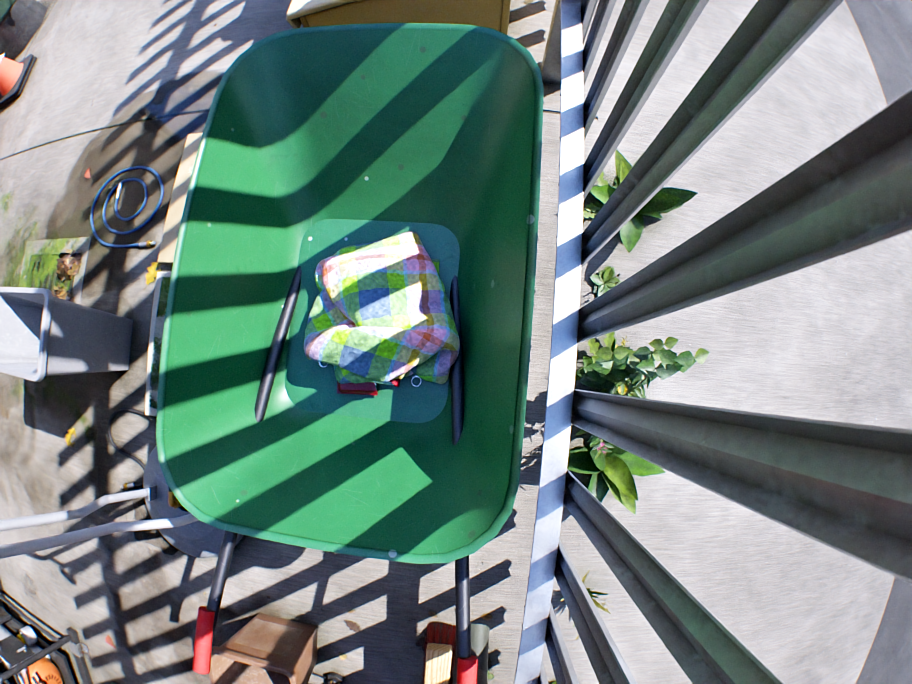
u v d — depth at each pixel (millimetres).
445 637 956
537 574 767
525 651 754
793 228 229
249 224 737
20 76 1213
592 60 813
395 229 851
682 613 311
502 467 609
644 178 508
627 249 1088
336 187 822
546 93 1223
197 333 649
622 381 972
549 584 765
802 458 211
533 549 770
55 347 828
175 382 610
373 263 772
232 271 710
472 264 818
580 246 811
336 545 578
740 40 267
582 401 768
